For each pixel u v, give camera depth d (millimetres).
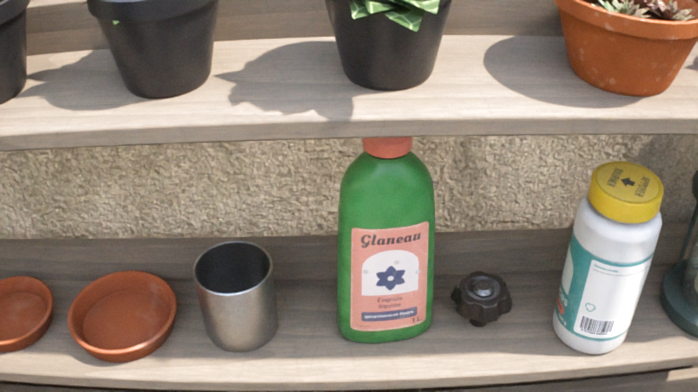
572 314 673
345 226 632
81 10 602
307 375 683
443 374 679
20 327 720
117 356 678
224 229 836
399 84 533
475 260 785
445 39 616
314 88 544
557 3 519
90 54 616
